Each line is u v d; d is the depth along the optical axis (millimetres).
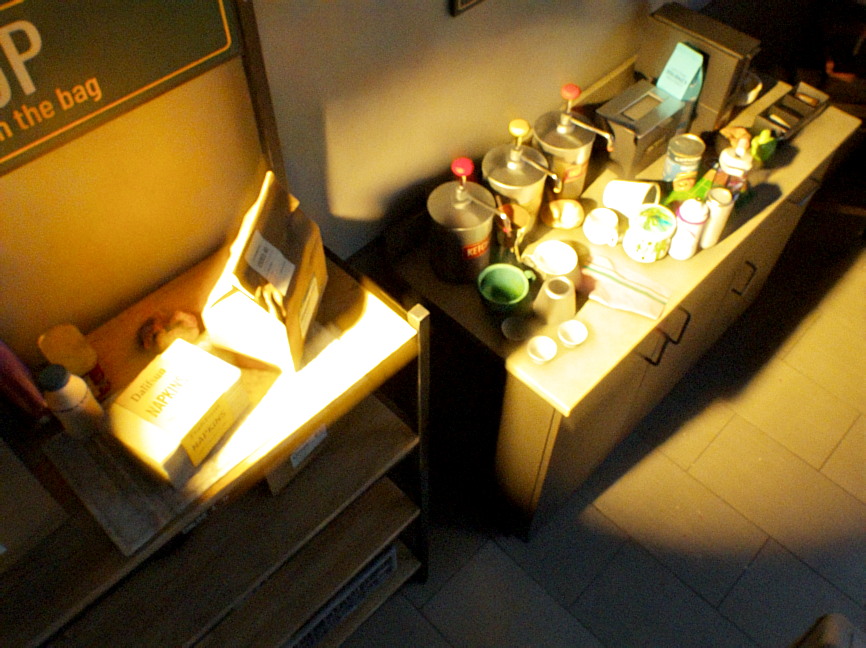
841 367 2765
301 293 1173
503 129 1898
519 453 1924
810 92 2186
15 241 1083
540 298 1711
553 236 1895
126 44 992
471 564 2317
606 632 2202
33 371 1210
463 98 1693
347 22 1308
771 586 2287
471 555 2335
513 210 1775
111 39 973
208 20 1061
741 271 2270
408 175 1709
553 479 2000
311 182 1480
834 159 3445
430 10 1446
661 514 2420
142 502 1075
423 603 2246
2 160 960
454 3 1463
